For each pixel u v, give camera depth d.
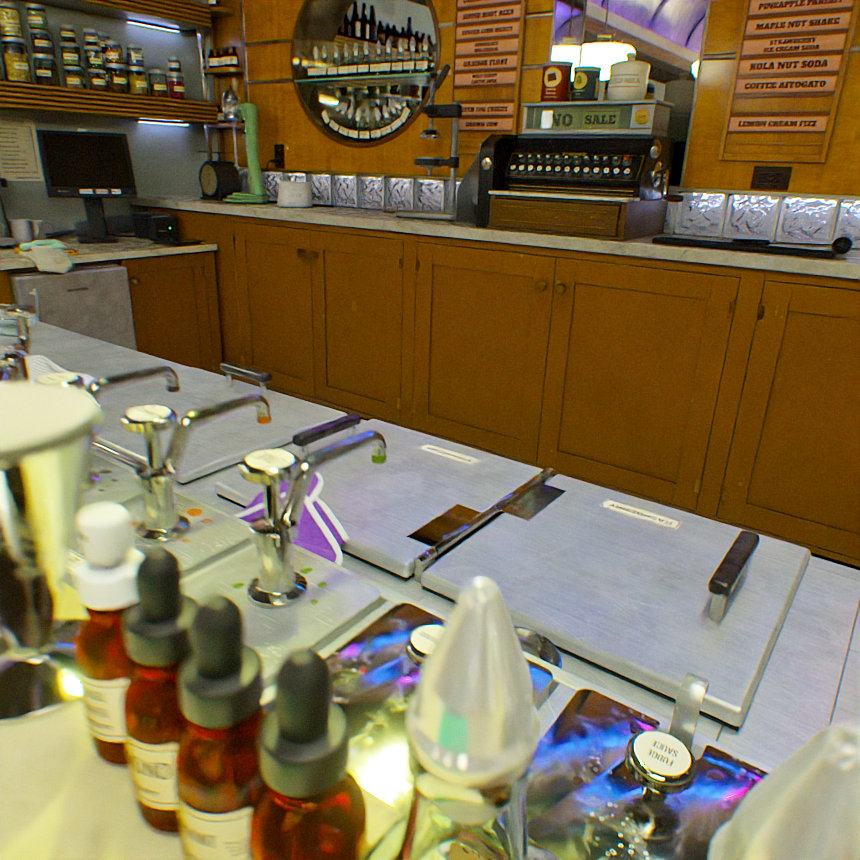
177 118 3.477
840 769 0.096
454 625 0.130
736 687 0.502
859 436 1.938
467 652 0.128
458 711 0.128
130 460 0.866
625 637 0.551
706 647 0.543
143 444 0.901
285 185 3.146
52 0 3.000
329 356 3.109
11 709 0.284
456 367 2.705
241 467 0.429
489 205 2.427
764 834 0.103
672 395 2.223
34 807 0.247
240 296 3.349
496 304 2.519
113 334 2.973
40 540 0.270
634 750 0.322
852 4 1.979
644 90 2.236
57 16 3.153
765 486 2.129
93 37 3.114
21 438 0.304
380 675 0.398
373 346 2.934
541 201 2.292
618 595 0.606
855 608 0.632
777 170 2.209
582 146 2.301
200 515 0.570
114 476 0.634
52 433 0.252
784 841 0.100
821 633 0.596
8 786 0.255
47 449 0.255
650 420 2.291
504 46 2.620
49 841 0.235
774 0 2.084
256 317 3.334
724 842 0.114
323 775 0.173
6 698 0.288
